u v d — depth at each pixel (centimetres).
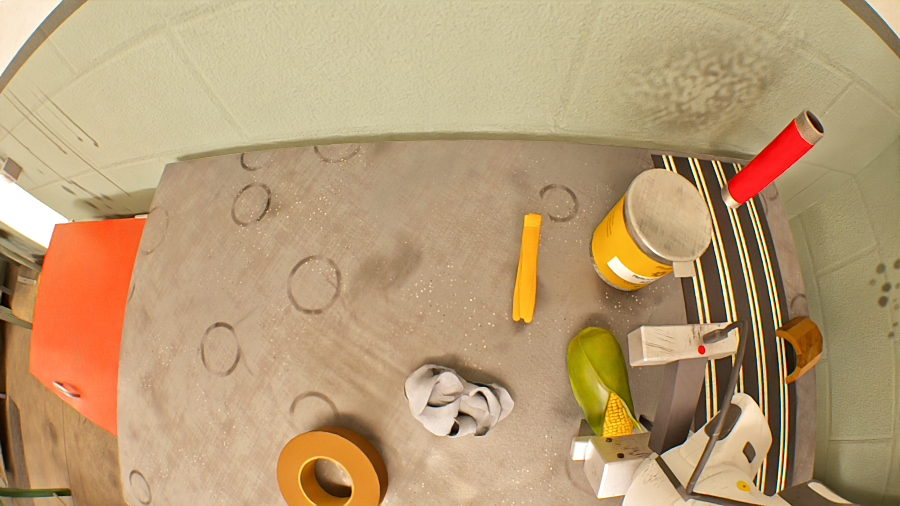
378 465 30.2
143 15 22.9
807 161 48.1
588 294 39.5
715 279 39.6
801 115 26.5
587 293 39.6
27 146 33.2
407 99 43.2
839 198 54.6
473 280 40.3
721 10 25.6
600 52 34.7
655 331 20.9
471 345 37.5
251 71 35.6
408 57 36.5
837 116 34.0
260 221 43.4
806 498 8.7
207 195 45.3
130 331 36.4
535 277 39.5
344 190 45.1
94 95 30.7
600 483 21.0
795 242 73.2
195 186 46.0
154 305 38.3
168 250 41.7
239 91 38.5
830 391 50.6
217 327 37.6
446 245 42.0
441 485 31.3
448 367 36.5
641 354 20.6
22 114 24.9
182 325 37.4
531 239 40.7
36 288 109.9
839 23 19.2
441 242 42.2
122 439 29.4
